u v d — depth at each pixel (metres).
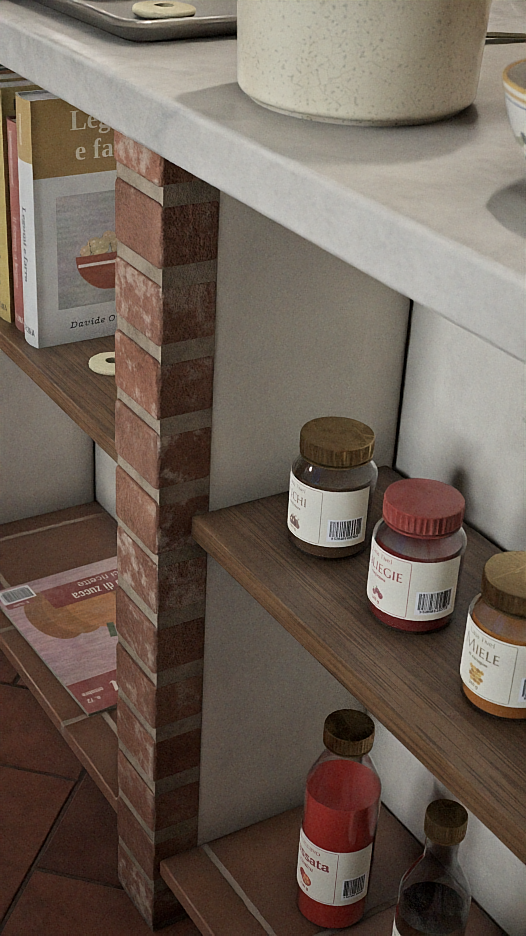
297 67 0.812
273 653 1.321
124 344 1.141
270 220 1.092
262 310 1.128
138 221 1.069
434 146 0.793
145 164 1.034
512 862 1.273
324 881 1.267
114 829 1.541
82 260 1.461
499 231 0.663
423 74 0.809
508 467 1.151
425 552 1.020
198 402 1.134
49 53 0.999
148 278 1.080
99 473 1.955
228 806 1.387
